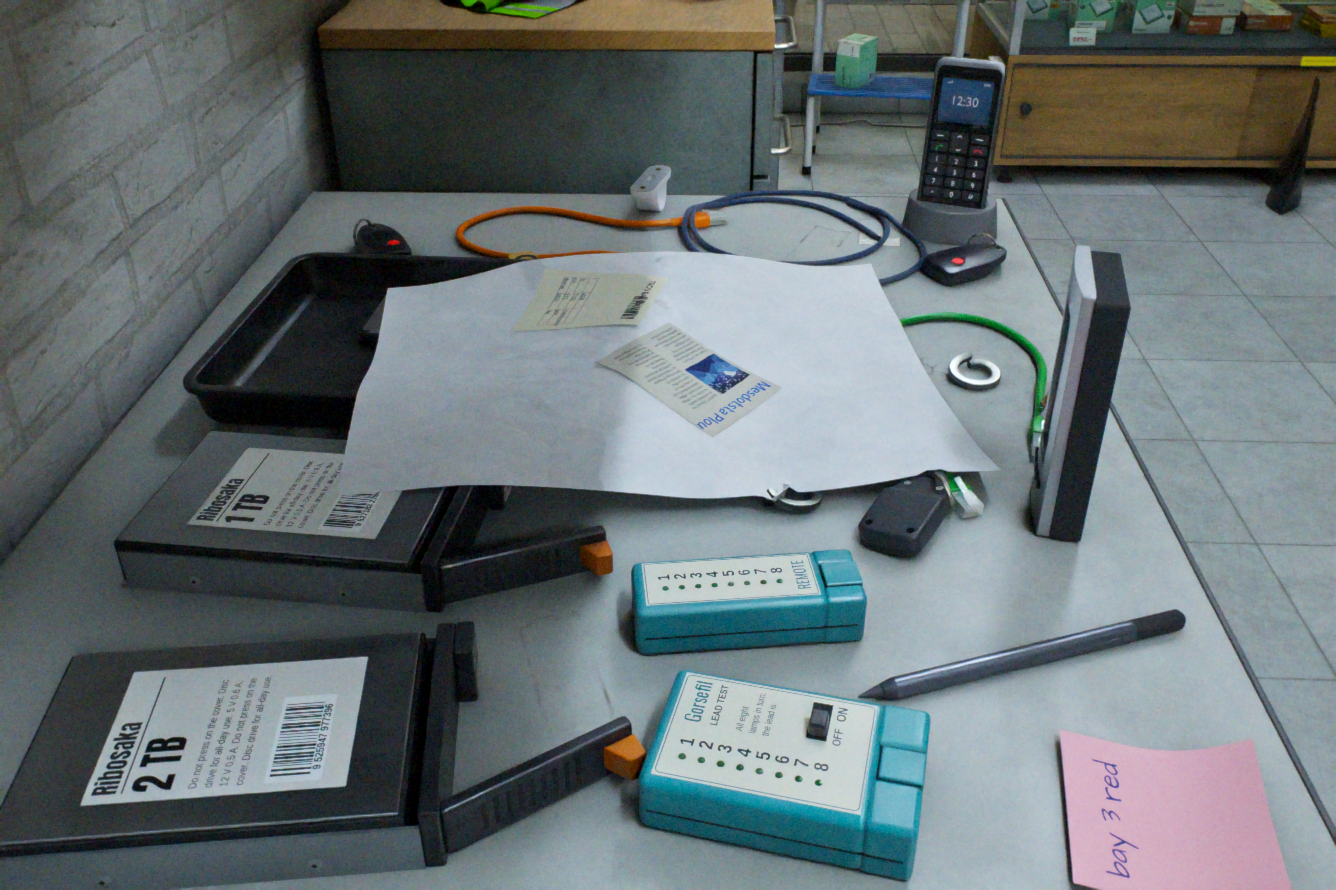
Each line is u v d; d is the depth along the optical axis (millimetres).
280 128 1005
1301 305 2566
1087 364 560
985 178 923
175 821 432
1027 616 565
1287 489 1983
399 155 1109
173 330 816
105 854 427
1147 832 458
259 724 472
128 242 753
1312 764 1480
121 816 434
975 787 478
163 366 803
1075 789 471
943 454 665
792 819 437
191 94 837
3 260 622
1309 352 2387
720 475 650
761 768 451
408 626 562
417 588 563
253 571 571
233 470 625
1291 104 3062
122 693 487
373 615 569
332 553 565
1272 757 490
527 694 524
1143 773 482
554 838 458
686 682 490
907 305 848
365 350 788
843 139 3524
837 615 539
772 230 966
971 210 930
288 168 1025
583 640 553
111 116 729
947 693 522
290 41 1024
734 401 714
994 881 440
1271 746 495
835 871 444
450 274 852
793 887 439
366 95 1081
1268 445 2098
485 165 1110
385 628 561
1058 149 3136
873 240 947
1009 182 3210
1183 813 465
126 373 753
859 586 543
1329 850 451
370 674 495
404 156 1109
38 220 653
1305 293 2616
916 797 440
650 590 540
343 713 476
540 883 441
